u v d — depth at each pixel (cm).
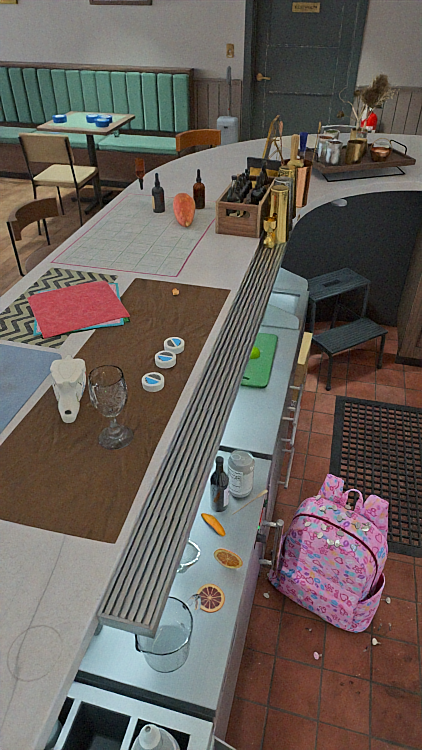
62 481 94.7
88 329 134.2
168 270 160.5
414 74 456.7
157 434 104.2
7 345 128.4
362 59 459.8
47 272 159.8
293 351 179.3
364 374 290.9
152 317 139.1
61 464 97.9
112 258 167.2
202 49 487.2
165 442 102.6
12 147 537.6
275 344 180.8
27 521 87.9
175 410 110.0
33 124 560.4
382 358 302.7
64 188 537.3
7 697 66.8
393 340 317.1
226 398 114.5
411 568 197.0
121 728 98.2
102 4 483.3
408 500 220.8
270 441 145.3
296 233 289.5
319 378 288.1
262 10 463.1
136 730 92.3
